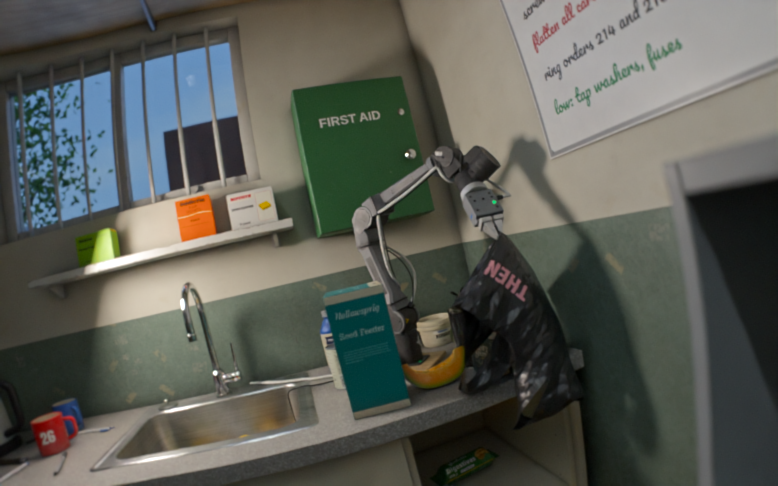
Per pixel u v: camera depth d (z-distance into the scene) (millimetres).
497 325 775
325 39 1393
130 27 1200
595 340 875
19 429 861
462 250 1472
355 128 1244
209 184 1327
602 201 773
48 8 955
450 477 1075
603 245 798
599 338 860
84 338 1110
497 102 1050
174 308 1205
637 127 639
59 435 805
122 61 1254
